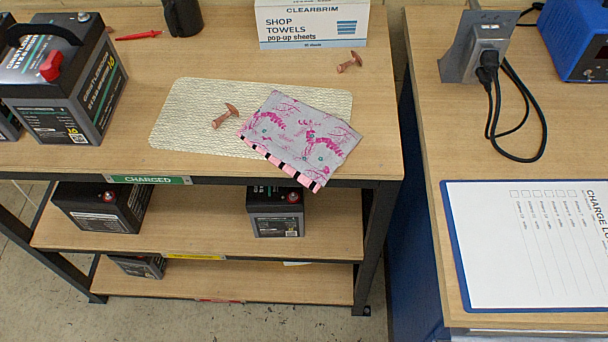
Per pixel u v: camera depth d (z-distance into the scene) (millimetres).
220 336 1432
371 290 1501
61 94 688
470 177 733
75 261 1610
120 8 1064
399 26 1076
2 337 1454
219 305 1493
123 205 1010
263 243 1073
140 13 1047
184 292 1380
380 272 1537
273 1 864
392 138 789
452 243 661
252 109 839
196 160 779
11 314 1500
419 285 931
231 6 1046
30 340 1445
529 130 786
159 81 903
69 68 695
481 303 606
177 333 1443
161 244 1083
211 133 809
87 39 743
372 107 835
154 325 1461
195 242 1083
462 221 682
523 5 1004
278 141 774
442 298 645
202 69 918
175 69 922
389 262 1360
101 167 779
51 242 1099
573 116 802
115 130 829
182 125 823
